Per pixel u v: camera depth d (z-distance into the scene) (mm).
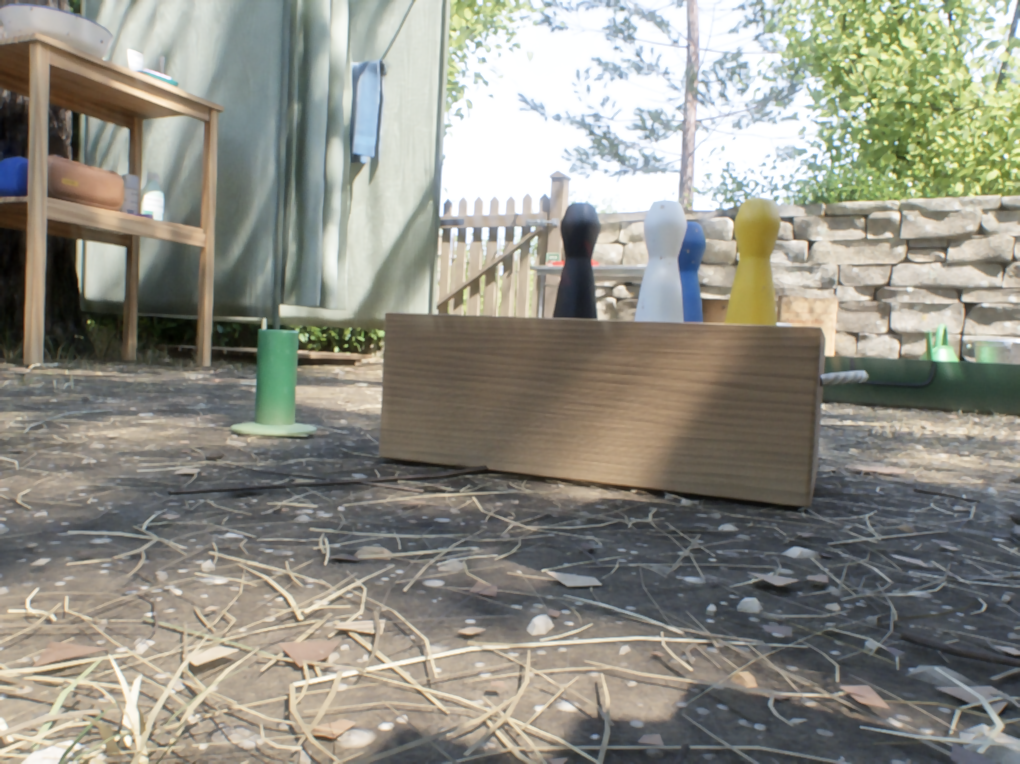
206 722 223
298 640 277
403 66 3500
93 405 1055
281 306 3832
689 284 766
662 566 398
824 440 1119
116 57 2899
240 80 2649
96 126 2959
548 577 376
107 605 312
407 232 3499
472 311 4956
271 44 2585
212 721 223
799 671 281
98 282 2959
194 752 207
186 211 2752
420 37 3463
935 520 576
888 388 2182
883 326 3932
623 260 4509
